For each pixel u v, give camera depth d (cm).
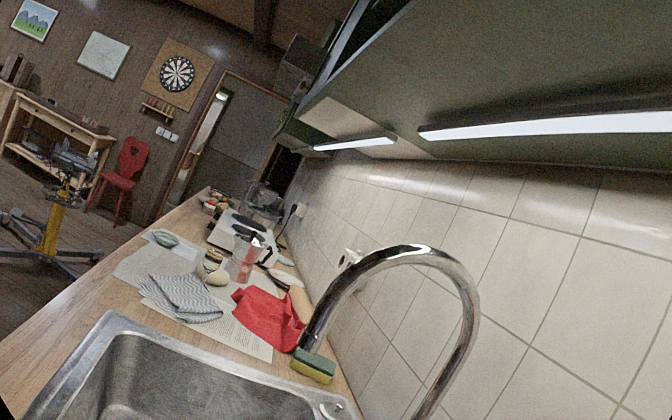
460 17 28.0
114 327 51.0
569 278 38.0
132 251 85.3
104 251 264.8
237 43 375.7
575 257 38.5
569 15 20.1
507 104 39.3
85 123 304.7
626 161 33.8
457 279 38.9
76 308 48.9
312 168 240.6
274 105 559.8
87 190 353.0
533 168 53.6
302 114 112.2
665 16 14.5
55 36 317.8
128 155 351.1
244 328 78.2
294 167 341.9
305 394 62.4
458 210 67.5
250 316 82.7
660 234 28.1
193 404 56.7
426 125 59.5
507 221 53.4
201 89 372.9
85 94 339.4
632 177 34.1
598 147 35.4
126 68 348.6
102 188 357.5
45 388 29.7
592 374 28.9
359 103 70.5
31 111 285.5
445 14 28.7
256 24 302.5
